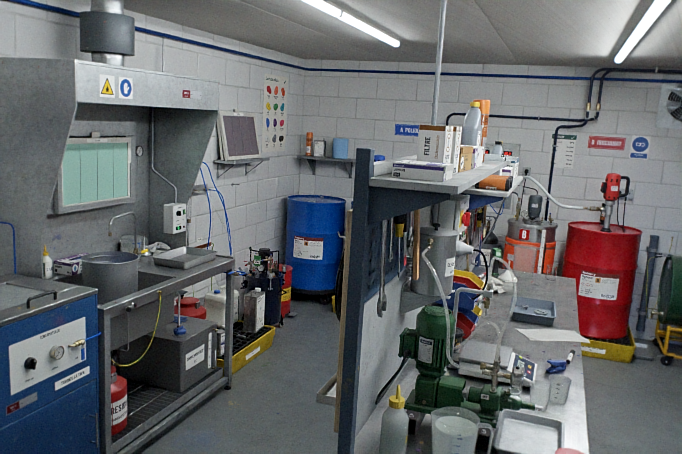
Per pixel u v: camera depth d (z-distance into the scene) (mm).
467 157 1911
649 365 4921
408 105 5947
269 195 5828
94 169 3418
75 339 2667
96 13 3073
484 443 1774
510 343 2616
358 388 1731
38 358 2481
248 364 4474
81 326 2692
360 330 1586
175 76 3335
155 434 3318
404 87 5933
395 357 2137
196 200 4656
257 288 4782
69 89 2682
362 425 1821
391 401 1650
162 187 4011
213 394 3969
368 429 1819
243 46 5046
